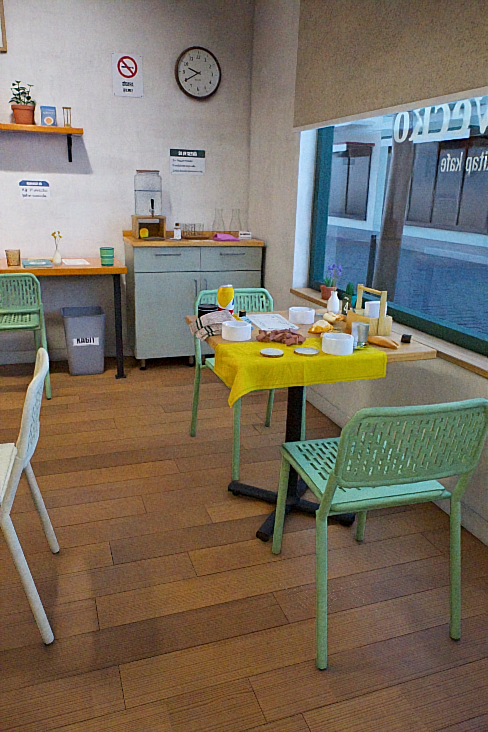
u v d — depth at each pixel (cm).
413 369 248.0
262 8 376.6
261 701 144.2
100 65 370.0
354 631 168.1
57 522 217.6
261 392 363.7
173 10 374.9
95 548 202.8
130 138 388.8
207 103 398.9
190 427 294.8
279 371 171.3
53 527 214.3
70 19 357.1
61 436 291.6
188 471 259.7
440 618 174.3
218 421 316.4
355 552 205.0
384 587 187.3
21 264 357.6
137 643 161.3
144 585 184.8
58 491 239.5
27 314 358.5
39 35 354.1
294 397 214.7
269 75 373.6
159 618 170.9
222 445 287.0
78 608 173.9
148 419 316.2
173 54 382.6
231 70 397.9
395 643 164.1
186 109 395.4
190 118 398.1
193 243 378.5
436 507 236.2
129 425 307.5
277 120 366.6
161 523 219.0
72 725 136.3
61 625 167.0
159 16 373.2
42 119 352.9
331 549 206.3
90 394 351.1
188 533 213.2
